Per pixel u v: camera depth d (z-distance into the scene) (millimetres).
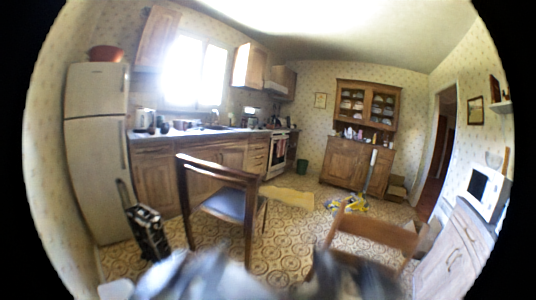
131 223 621
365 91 2246
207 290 57
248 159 2095
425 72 1583
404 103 2049
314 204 2029
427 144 1718
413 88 1880
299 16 1504
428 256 495
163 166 1131
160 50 1023
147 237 635
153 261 665
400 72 1988
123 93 684
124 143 763
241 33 2120
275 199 2068
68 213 239
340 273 64
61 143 299
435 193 2169
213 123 2160
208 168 766
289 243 1272
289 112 3502
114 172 707
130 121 1177
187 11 1282
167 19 936
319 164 3204
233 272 299
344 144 2427
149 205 1033
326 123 3036
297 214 1770
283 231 1444
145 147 968
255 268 951
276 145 2520
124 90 685
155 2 889
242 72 2050
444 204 825
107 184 654
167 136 1084
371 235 396
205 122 2040
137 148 909
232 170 741
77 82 337
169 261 70
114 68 567
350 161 2419
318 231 1459
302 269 962
